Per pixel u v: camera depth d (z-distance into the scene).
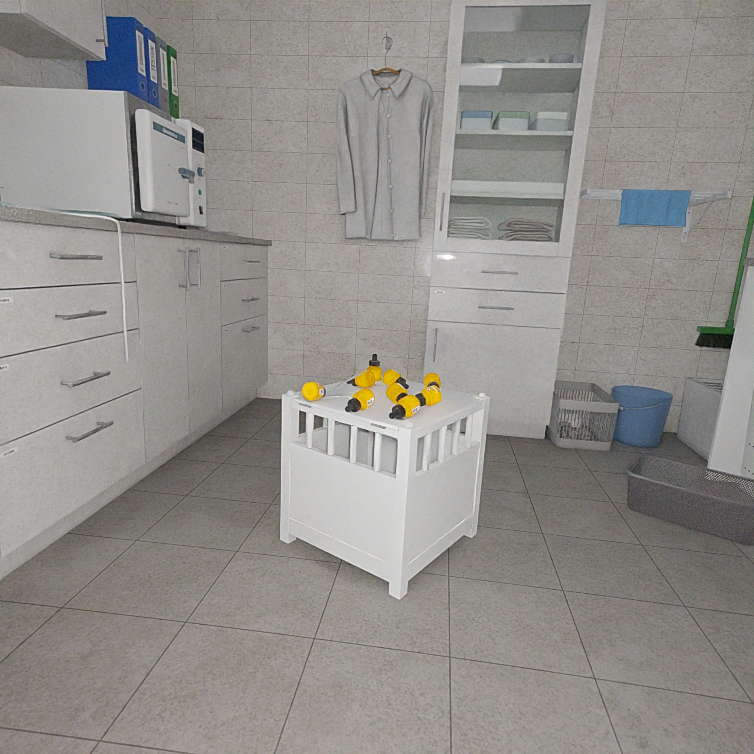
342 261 2.877
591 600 1.375
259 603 1.292
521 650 1.184
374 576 1.423
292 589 1.351
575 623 1.284
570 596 1.386
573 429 2.485
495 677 1.104
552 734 0.982
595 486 2.090
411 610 1.295
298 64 2.695
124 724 0.959
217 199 2.890
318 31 2.652
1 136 1.766
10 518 1.271
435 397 1.427
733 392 2.140
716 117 2.520
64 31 1.714
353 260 2.868
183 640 1.162
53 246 1.337
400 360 2.954
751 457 2.080
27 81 1.961
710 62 2.478
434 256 2.440
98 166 1.747
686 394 2.675
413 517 1.327
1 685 1.034
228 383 2.501
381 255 2.844
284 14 2.655
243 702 1.013
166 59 2.426
